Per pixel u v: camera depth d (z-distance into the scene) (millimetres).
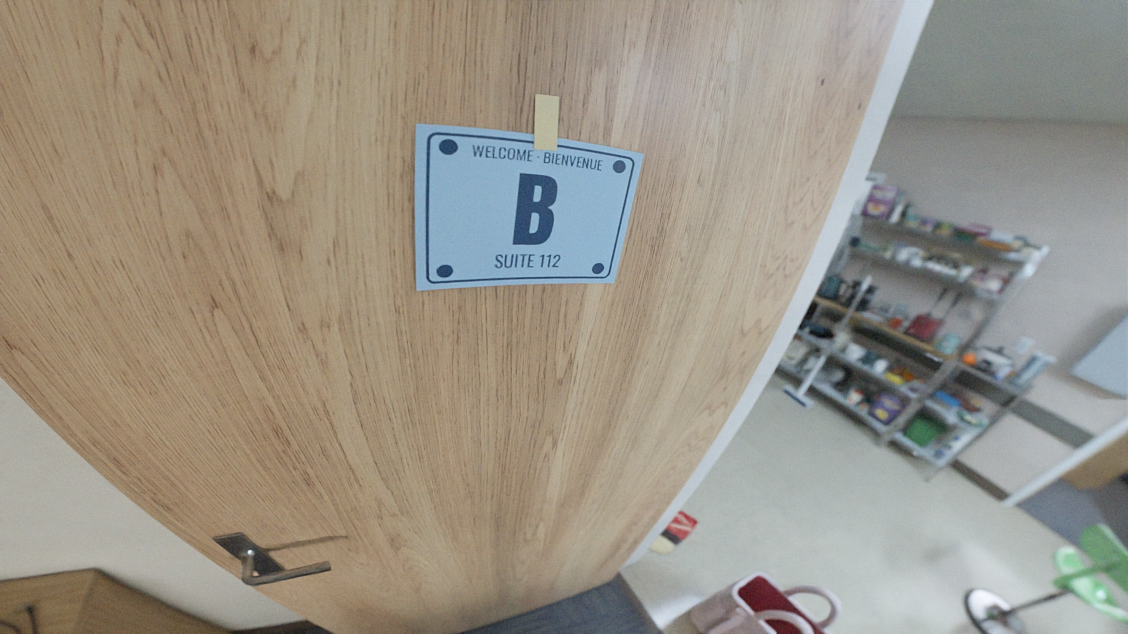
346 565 543
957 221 1589
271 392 299
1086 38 494
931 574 1267
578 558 946
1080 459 1234
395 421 379
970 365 1558
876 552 1413
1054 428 1347
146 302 204
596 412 503
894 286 2114
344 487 417
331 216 225
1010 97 948
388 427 381
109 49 103
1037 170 1122
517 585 929
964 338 1763
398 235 255
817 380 2641
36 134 111
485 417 427
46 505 413
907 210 1764
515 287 326
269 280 237
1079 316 1164
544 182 263
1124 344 980
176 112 139
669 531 1545
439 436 419
